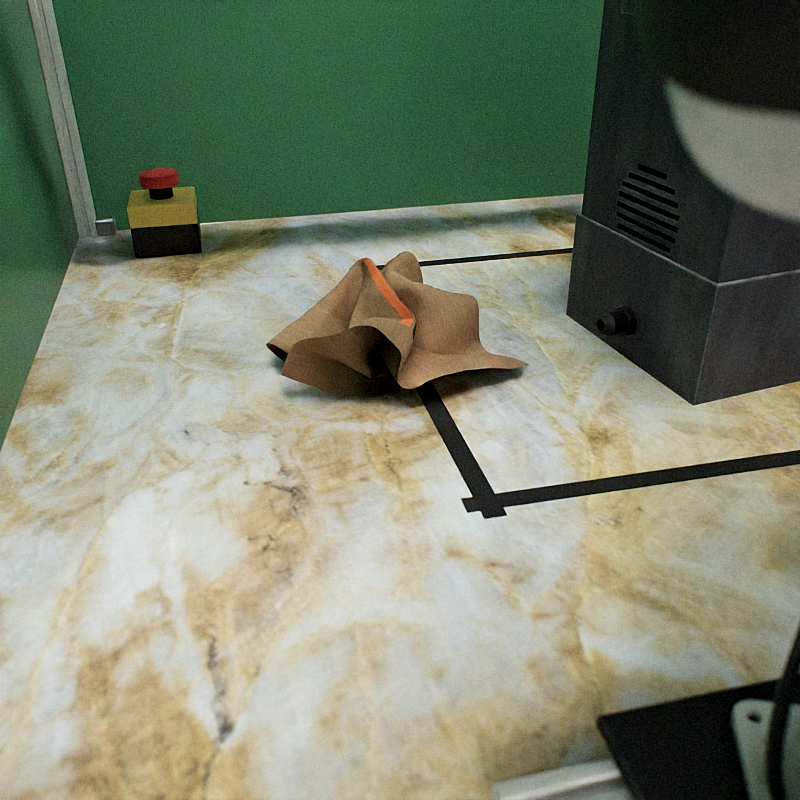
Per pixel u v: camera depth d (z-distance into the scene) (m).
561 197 1.015
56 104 0.824
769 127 0.147
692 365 0.555
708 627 0.383
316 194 0.950
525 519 0.455
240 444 0.526
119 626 0.387
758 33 0.132
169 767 0.321
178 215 0.823
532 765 0.320
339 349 0.543
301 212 0.956
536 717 0.340
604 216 0.623
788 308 0.551
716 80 0.142
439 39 0.895
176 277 0.788
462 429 0.539
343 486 0.484
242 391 0.588
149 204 0.818
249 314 0.708
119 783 0.315
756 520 0.452
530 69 0.934
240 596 0.404
